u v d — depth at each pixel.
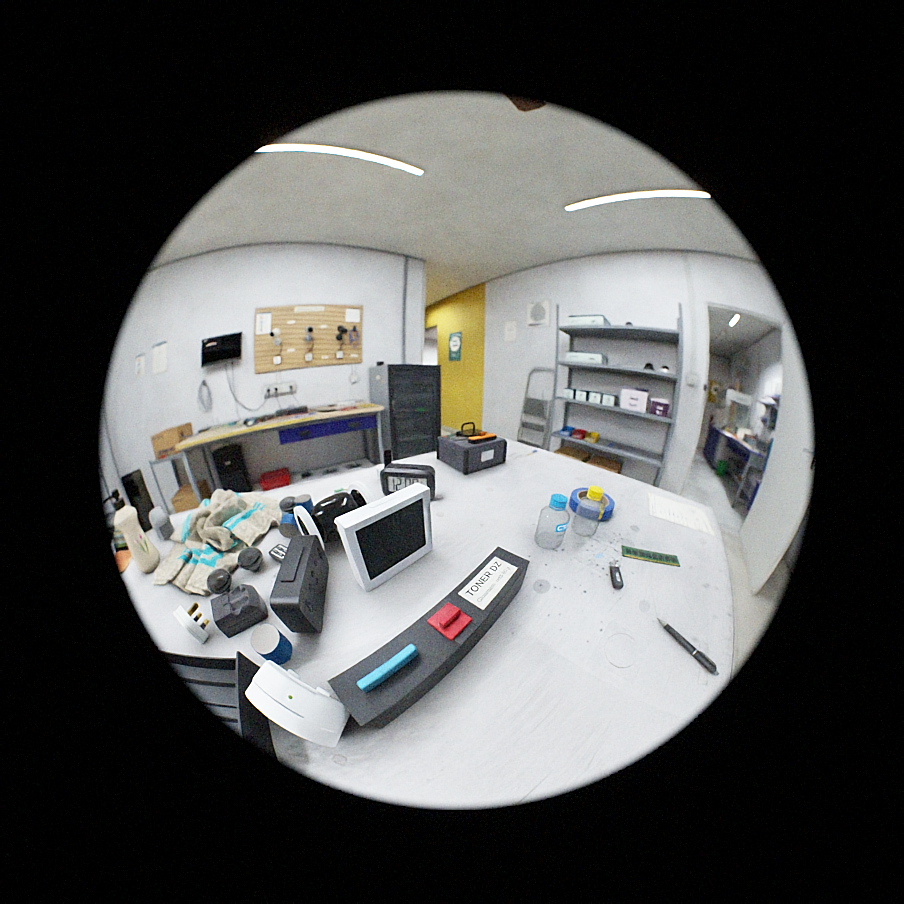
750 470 1.420
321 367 1.844
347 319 1.834
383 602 0.241
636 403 1.447
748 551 0.595
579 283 1.763
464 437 0.671
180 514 0.275
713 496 1.560
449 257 2.041
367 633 0.193
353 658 0.157
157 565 0.120
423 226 1.394
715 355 2.745
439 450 0.718
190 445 0.810
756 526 0.596
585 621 0.199
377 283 1.893
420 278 2.165
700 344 1.012
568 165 0.485
